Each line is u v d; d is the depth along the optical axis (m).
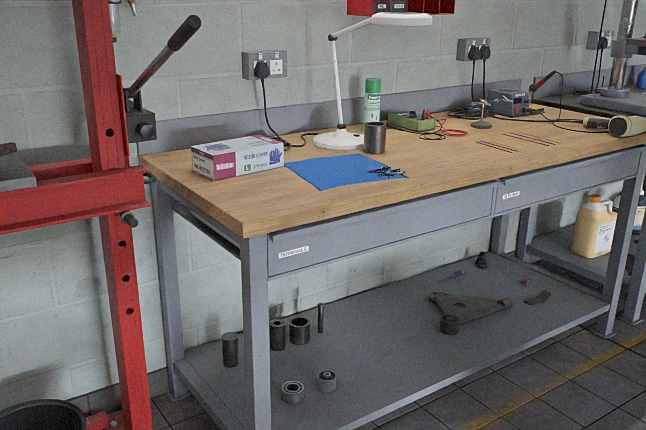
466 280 2.835
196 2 1.938
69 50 1.772
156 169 1.854
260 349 1.622
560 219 3.442
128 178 1.610
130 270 1.704
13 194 1.464
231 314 2.371
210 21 1.980
